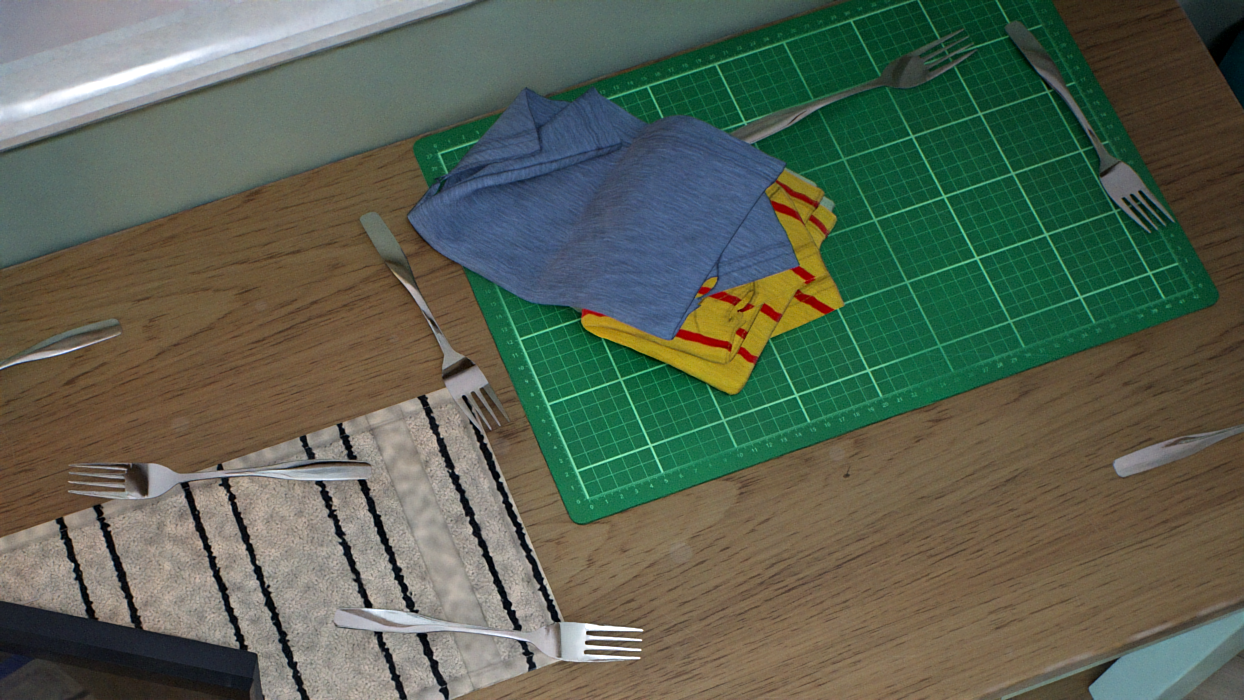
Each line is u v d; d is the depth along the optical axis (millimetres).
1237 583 1090
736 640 1080
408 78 1137
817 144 1182
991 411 1126
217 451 1119
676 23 1186
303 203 1174
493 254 1152
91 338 1139
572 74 1197
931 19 1212
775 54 1204
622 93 1195
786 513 1105
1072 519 1103
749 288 1114
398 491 1106
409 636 1077
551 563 1095
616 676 1073
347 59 1098
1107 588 1089
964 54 1203
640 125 1186
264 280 1156
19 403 1130
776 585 1090
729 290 1111
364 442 1116
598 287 1109
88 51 1000
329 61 1094
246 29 1021
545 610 1082
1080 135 1183
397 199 1174
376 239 1159
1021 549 1097
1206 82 1199
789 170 1168
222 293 1153
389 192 1176
